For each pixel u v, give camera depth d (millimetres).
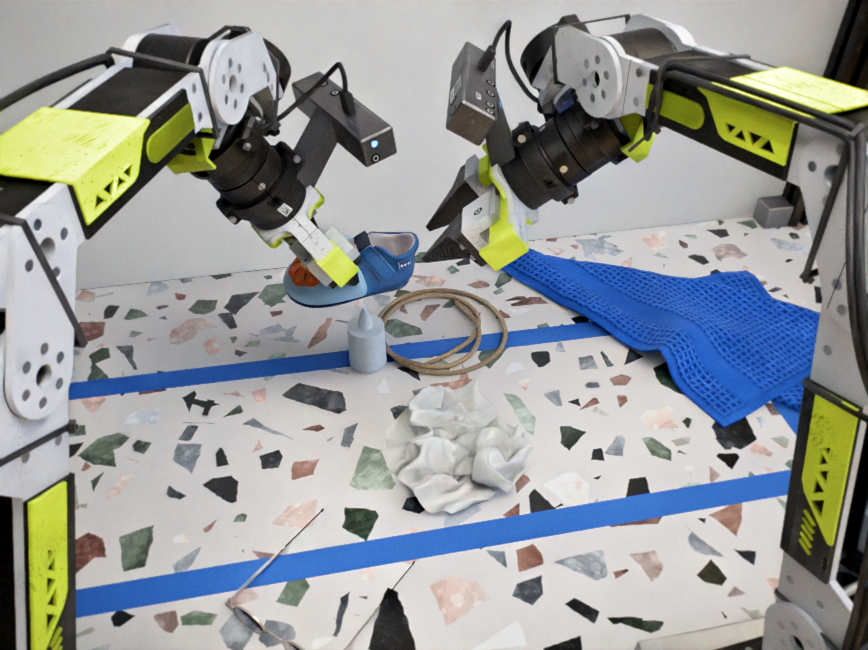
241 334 994
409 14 906
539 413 889
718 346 951
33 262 365
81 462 835
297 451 846
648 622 695
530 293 1058
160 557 746
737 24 991
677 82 479
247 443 855
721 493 802
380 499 797
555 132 616
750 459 837
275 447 850
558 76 595
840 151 385
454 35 932
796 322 987
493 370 943
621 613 701
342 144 634
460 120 564
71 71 468
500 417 884
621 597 713
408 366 941
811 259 418
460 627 691
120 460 837
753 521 777
